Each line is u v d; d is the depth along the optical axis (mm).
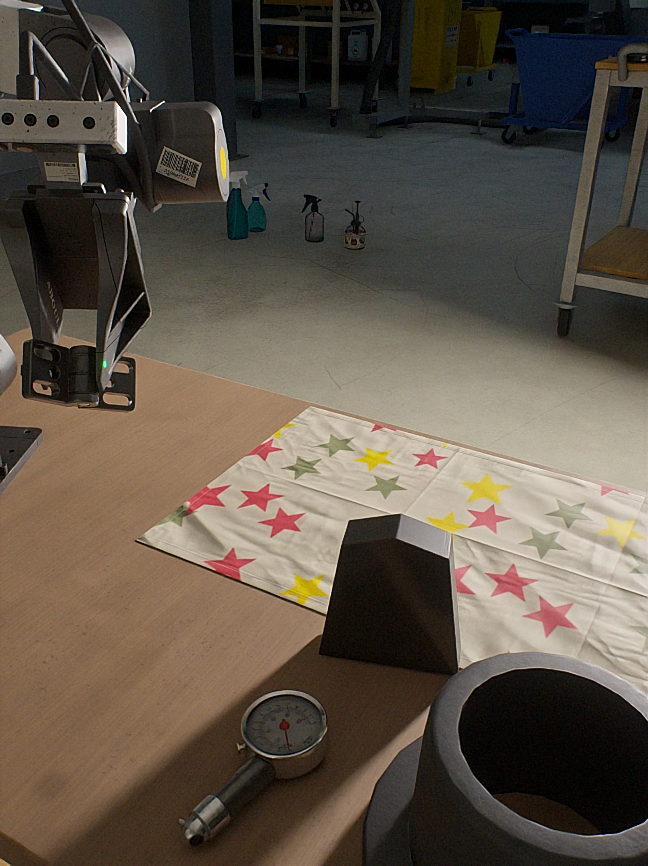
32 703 562
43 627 626
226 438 882
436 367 2509
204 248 3555
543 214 4121
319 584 672
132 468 827
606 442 2117
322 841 476
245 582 673
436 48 7884
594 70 5330
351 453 856
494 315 2898
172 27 4972
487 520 754
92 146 521
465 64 8773
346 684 579
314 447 866
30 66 522
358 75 9118
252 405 950
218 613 642
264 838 477
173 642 614
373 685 579
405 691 575
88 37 560
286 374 2452
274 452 856
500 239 3729
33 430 871
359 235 3520
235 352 2590
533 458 2043
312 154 5406
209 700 565
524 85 5578
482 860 380
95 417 920
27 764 520
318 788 506
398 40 8743
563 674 458
